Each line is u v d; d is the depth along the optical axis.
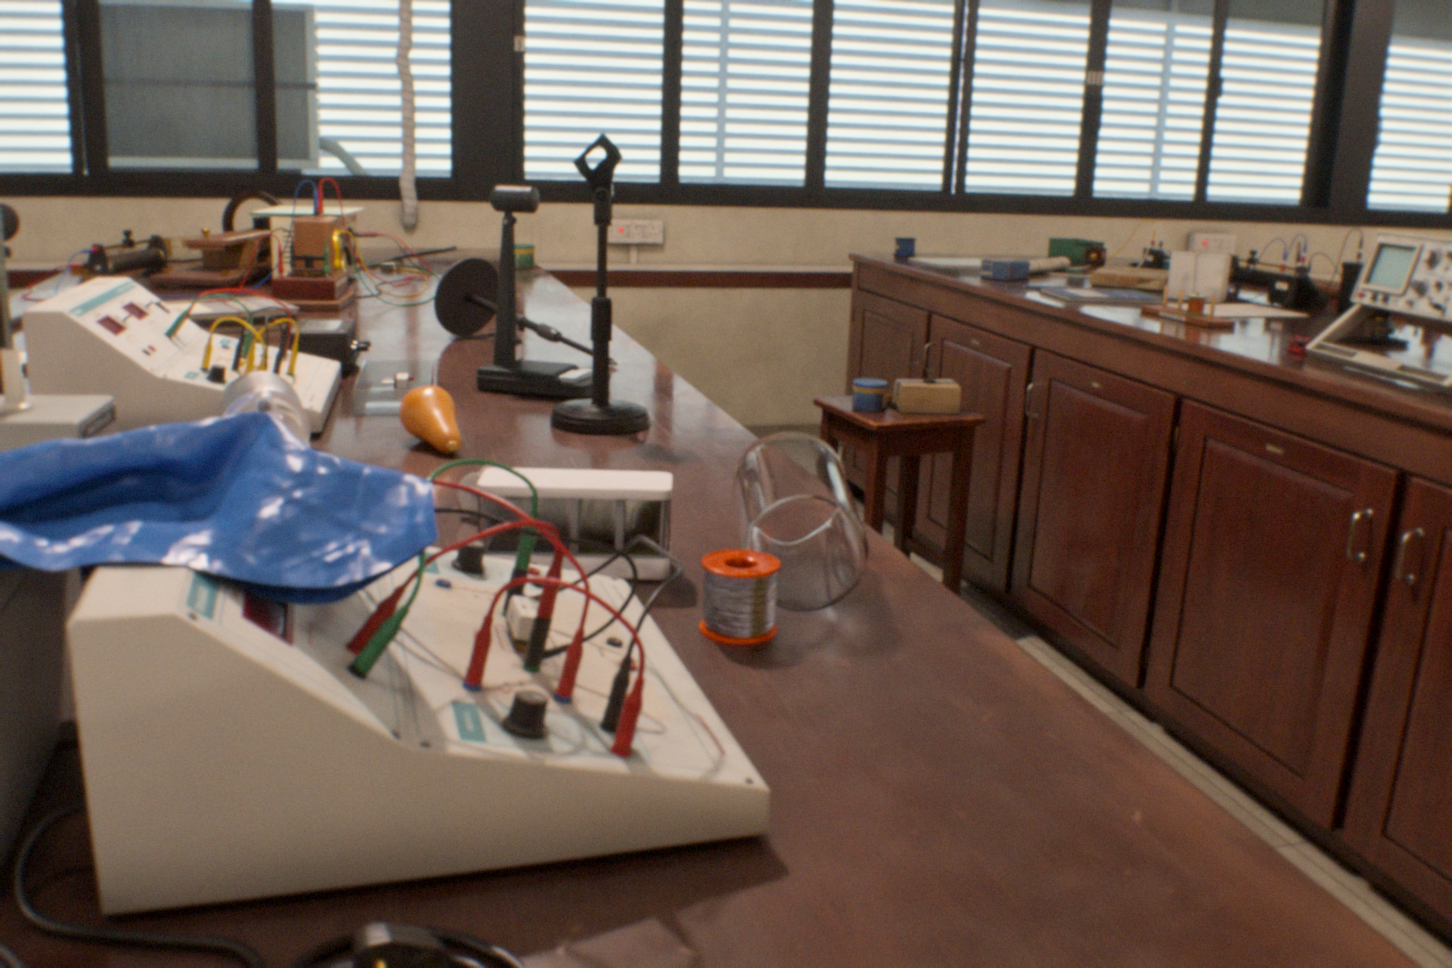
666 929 0.594
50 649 0.739
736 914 0.608
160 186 4.433
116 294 1.618
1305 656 2.292
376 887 0.617
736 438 1.587
